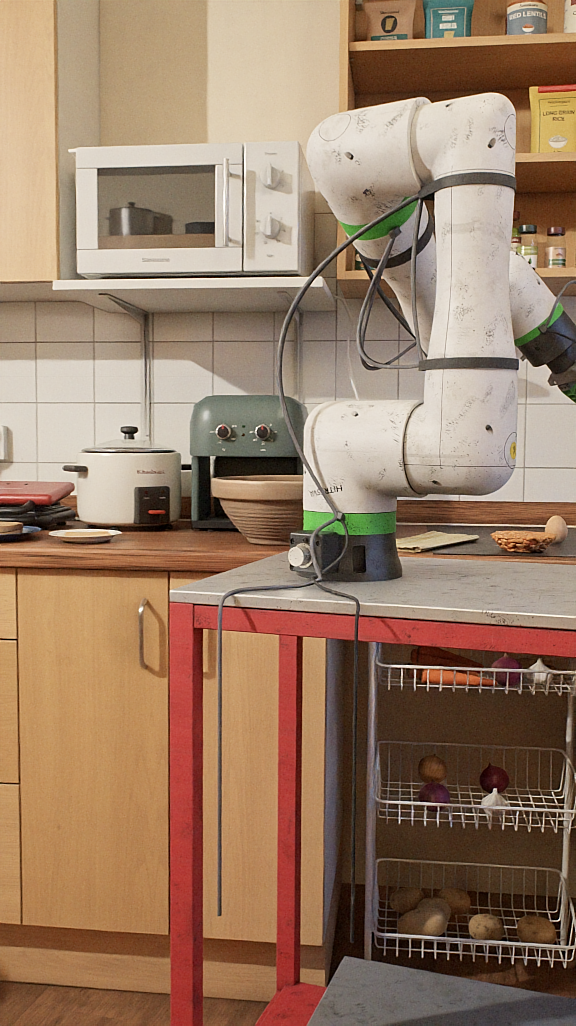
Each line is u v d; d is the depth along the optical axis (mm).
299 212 2003
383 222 1430
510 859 2441
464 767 2437
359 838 2485
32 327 2476
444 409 1297
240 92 2372
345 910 2356
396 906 2134
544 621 1143
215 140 2388
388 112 1318
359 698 2456
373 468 1357
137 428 2258
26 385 2491
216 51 2371
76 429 2483
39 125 2117
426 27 2147
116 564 1863
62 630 1909
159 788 1910
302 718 1863
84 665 1909
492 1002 1537
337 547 1382
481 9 2274
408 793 2460
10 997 1985
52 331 2471
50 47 2100
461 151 1266
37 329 2475
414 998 1546
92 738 1919
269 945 1960
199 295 2121
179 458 2250
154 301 2223
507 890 2448
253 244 1999
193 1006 1337
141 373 2445
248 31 2358
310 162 1390
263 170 1963
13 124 2124
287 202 1984
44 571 1904
